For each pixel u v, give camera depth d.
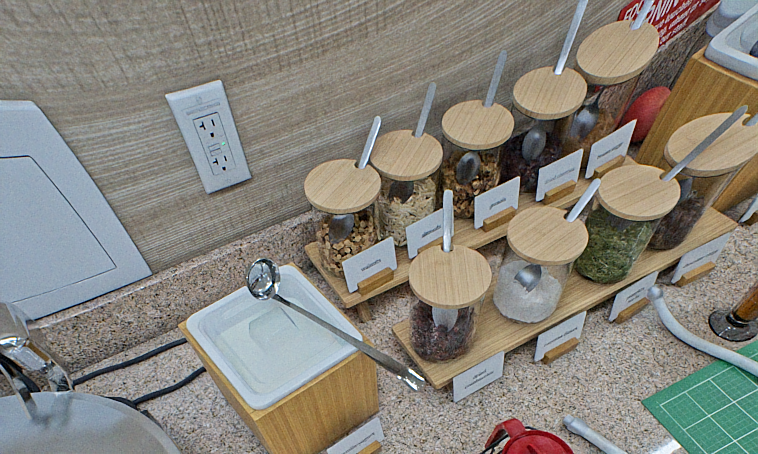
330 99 0.667
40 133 0.549
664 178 0.696
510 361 0.768
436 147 0.696
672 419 0.713
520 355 0.773
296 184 0.738
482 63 0.754
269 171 0.698
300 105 0.652
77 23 0.521
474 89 0.778
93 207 0.612
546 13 0.766
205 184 0.659
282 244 0.787
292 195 0.749
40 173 0.570
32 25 0.514
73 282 0.670
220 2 0.551
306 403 0.576
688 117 0.838
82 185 0.591
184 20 0.546
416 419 0.723
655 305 0.772
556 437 0.521
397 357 0.775
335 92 0.663
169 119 0.589
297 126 0.670
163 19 0.539
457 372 0.710
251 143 0.655
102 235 0.641
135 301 0.726
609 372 0.755
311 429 0.631
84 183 0.590
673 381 0.746
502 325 0.747
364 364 0.597
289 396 0.548
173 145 0.609
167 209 0.664
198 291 0.772
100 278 0.684
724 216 0.841
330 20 0.607
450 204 0.620
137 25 0.534
